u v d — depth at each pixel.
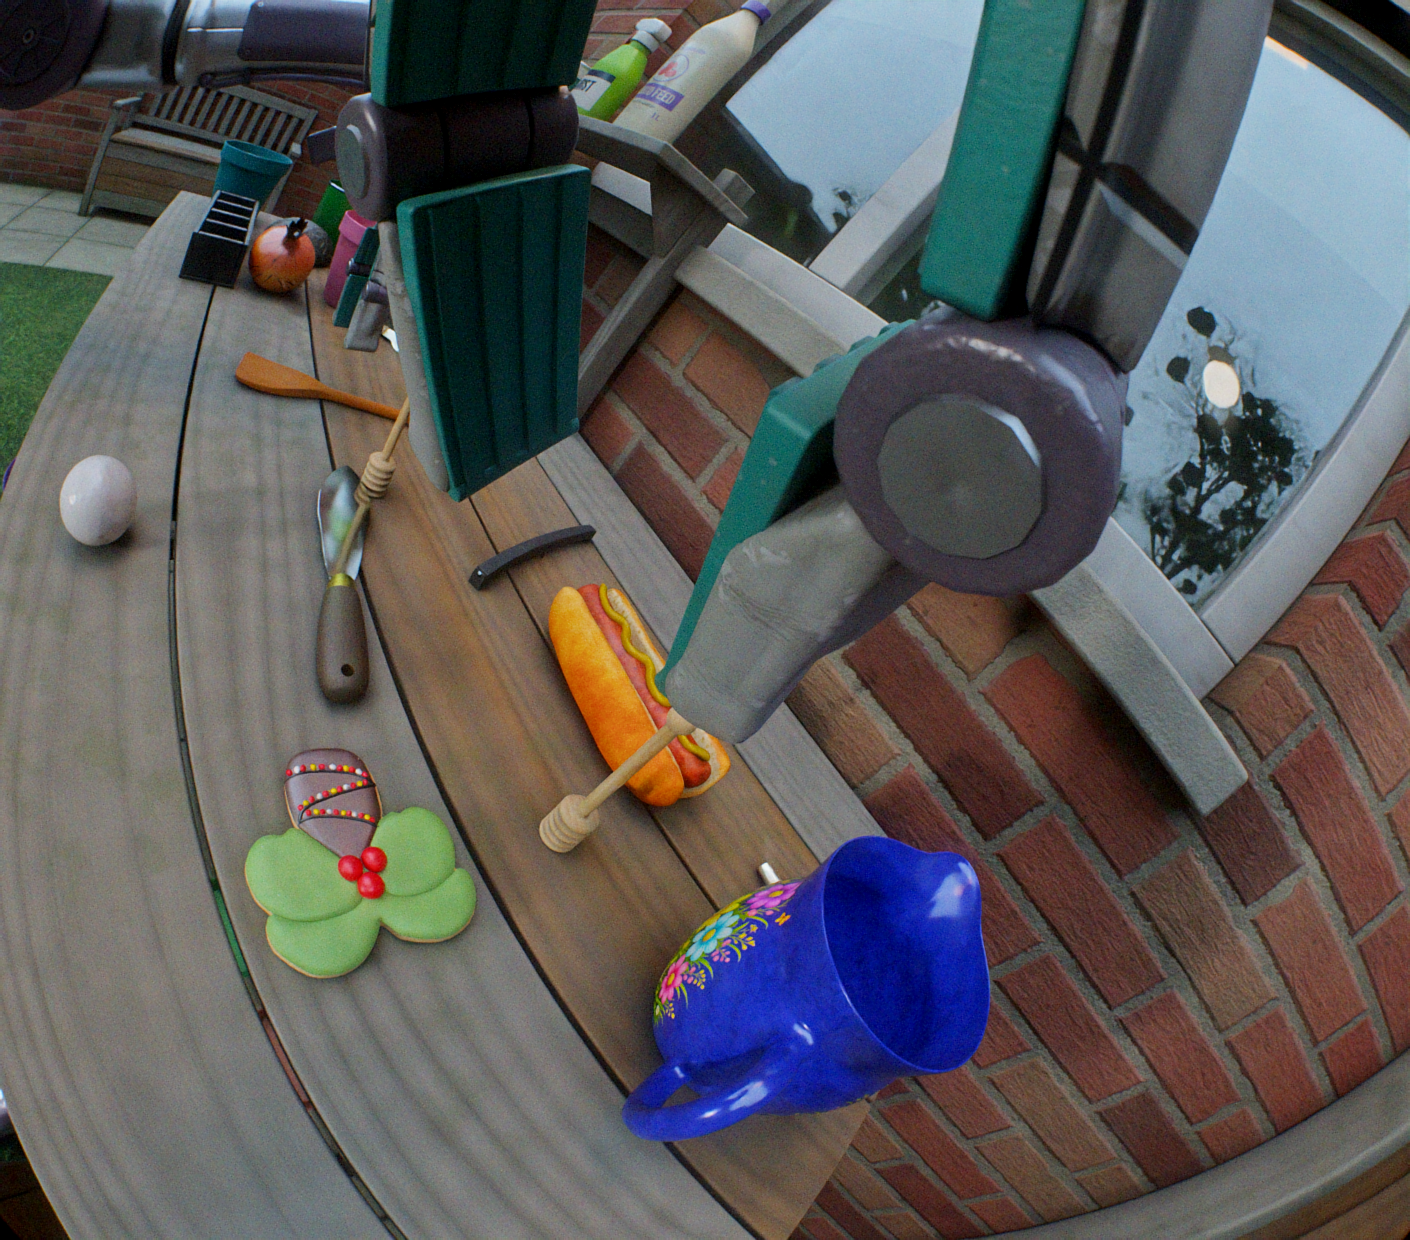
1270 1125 0.174
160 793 0.127
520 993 0.174
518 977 0.179
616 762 0.281
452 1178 0.100
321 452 0.314
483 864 0.210
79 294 0.933
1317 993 0.196
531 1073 0.150
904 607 0.450
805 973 0.140
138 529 0.176
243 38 0.120
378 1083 0.114
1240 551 1.228
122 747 0.123
